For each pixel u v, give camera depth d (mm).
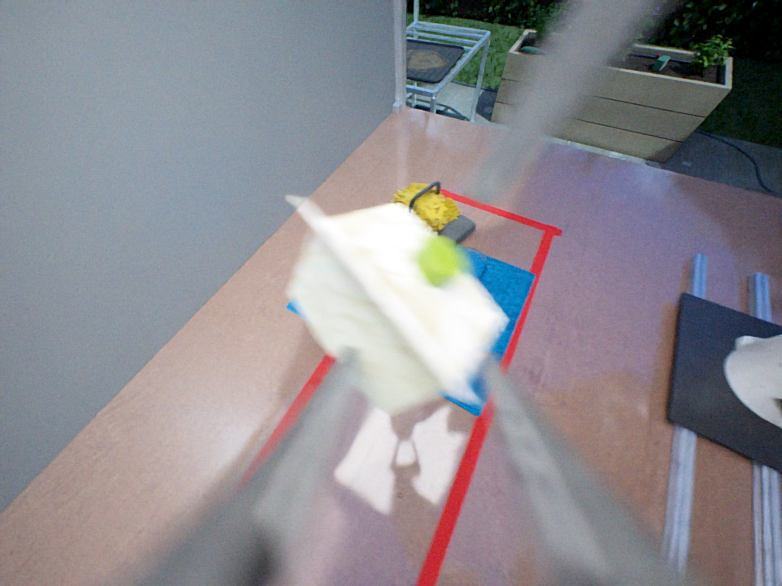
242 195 648
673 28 2910
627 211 748
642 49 2020
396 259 96
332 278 99
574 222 740
